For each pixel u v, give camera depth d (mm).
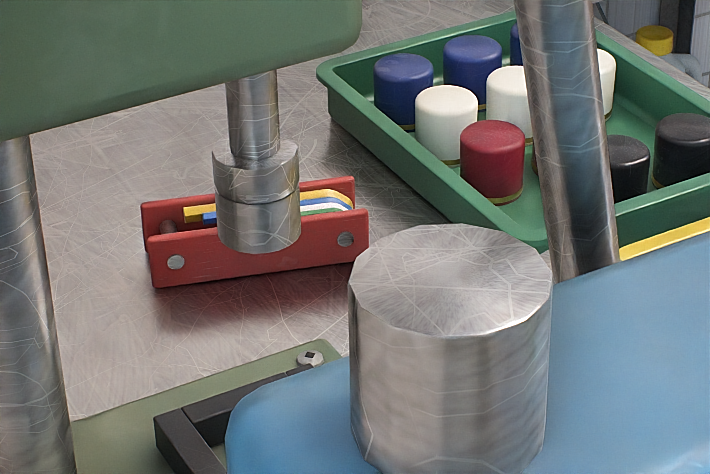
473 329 247
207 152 899
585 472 265
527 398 259
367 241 801
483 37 926
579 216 326
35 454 577
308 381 287
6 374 557
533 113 316
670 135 830
